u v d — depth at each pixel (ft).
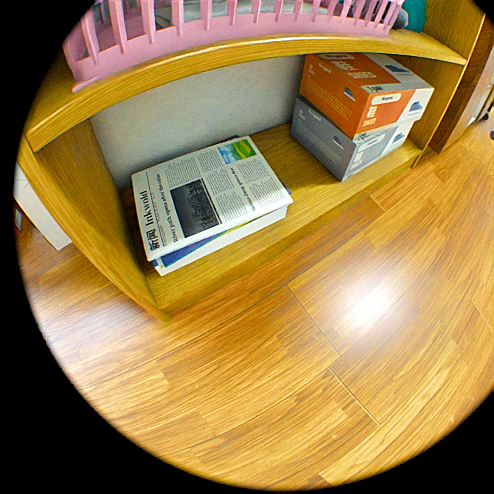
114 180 1.509
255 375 1.312
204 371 1.271
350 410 1.204
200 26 0.451
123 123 1.280
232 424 1.079
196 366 1.281
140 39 0.379
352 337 1.530
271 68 1.738
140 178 1.468
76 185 0.614
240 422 1.096
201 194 1.464
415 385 1.303
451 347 1.480
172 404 1.079
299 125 2.046
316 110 1.827
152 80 0.444
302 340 1.491
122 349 1.211
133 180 1.450
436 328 1.588
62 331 1.098
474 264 1.998
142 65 0.417
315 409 1.204
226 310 1.544
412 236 2.103
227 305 1.565
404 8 1.213
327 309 1.639
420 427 1.068
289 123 2.306
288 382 1.308
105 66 0.366
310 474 0.872
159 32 0.398
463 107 2.063
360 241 2.002
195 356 1.320
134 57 0.405
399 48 0.882
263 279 1.714
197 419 1.054
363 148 1.762
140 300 1.015
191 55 0.462
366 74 1.567
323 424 1.136
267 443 1.021
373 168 2.104
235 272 1.582
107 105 0.403
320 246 1.929
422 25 1.462
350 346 1.490
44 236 1.275
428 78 1.977
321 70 1.622
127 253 1.100
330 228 2.039
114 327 1.285
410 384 1.311
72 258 1.477
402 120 1.889
